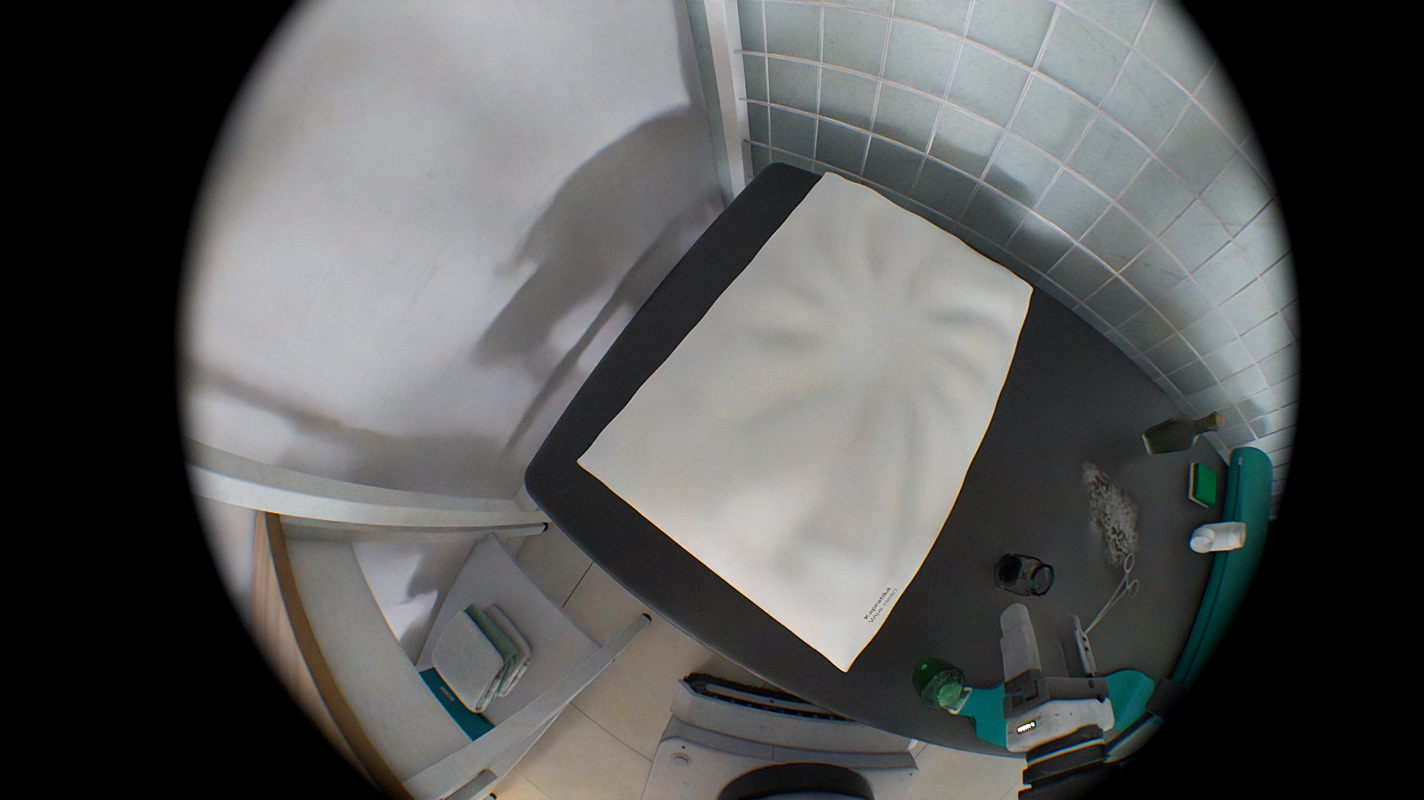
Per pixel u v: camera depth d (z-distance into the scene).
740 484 0.243
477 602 0.532
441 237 0.341
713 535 0.245
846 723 0.457
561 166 0.461
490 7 0.204
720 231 0.469
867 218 0.348
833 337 0.290
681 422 0.286
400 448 0.384
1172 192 0.182
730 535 0.243
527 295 0.537
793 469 0.243
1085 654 0.112
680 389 0.296
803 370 0.276
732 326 0.318
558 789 0.418
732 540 0.243
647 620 0.696
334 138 0.143
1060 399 0.320
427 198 0.294
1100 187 0.286
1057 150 0.304
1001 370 0.276
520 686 0.443
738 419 0.272
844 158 0.596
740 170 0.690
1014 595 0.240
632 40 0.407
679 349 0.330
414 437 0.409
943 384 0.270
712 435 0.269
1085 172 0.291
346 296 0.238
